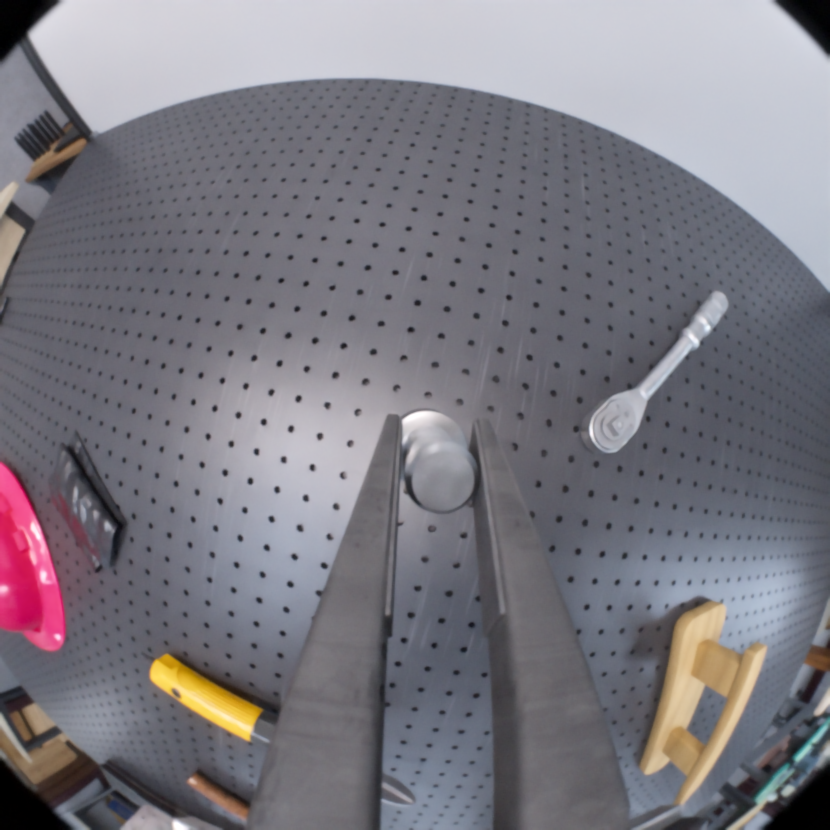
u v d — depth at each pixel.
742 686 0.142
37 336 0.297
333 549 0.271
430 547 0.273
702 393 0.297
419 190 0.324
